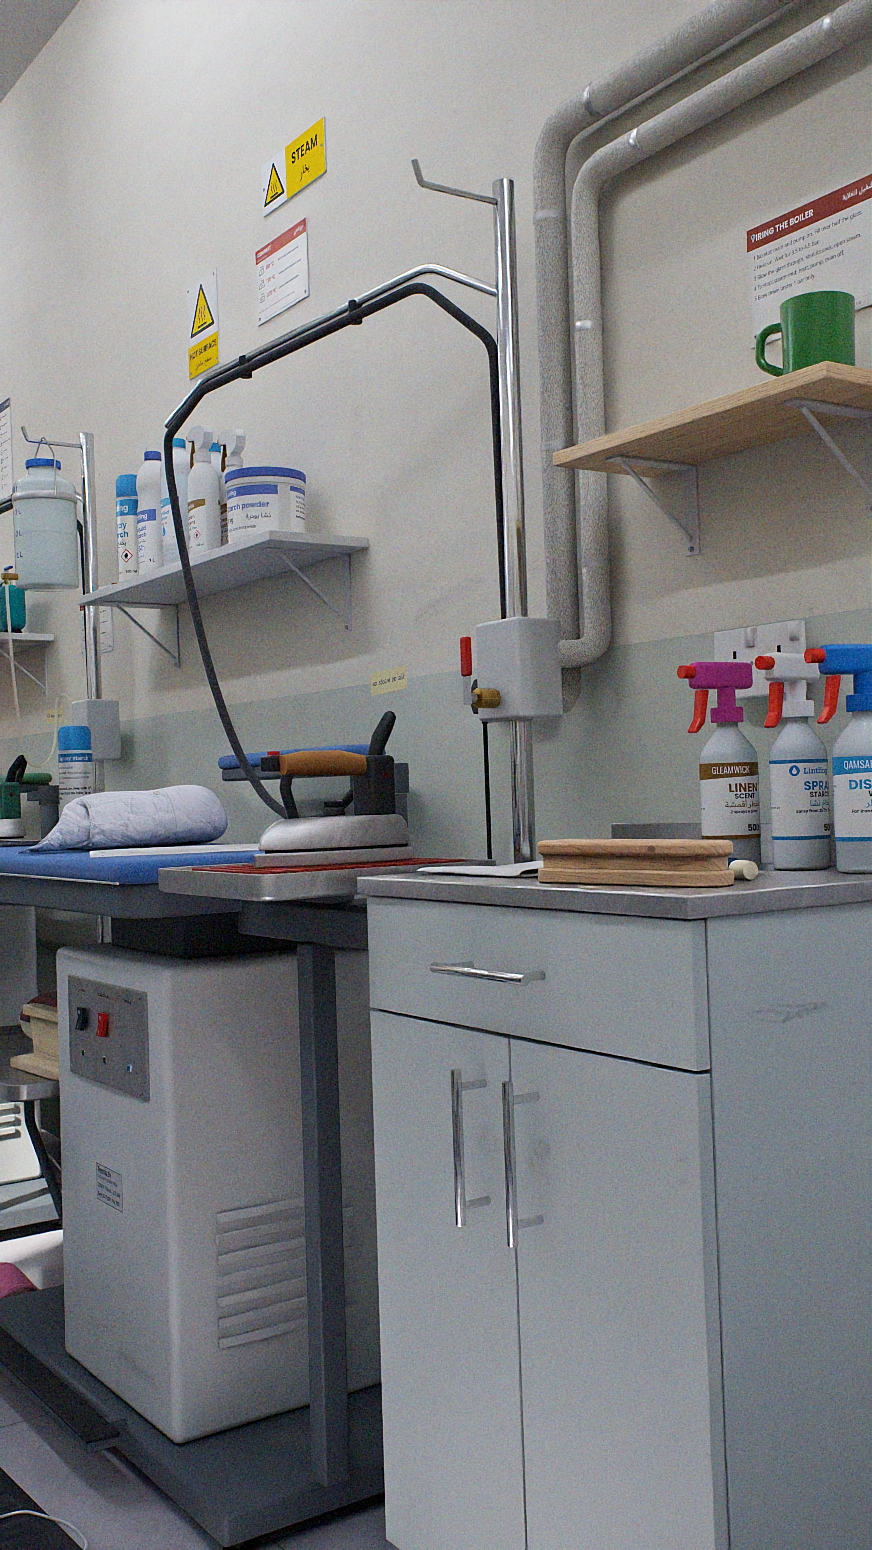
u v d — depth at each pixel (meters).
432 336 2.462
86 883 2.235
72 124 3.790
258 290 2.966
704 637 1.948
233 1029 2.201
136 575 3.123
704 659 1.949
